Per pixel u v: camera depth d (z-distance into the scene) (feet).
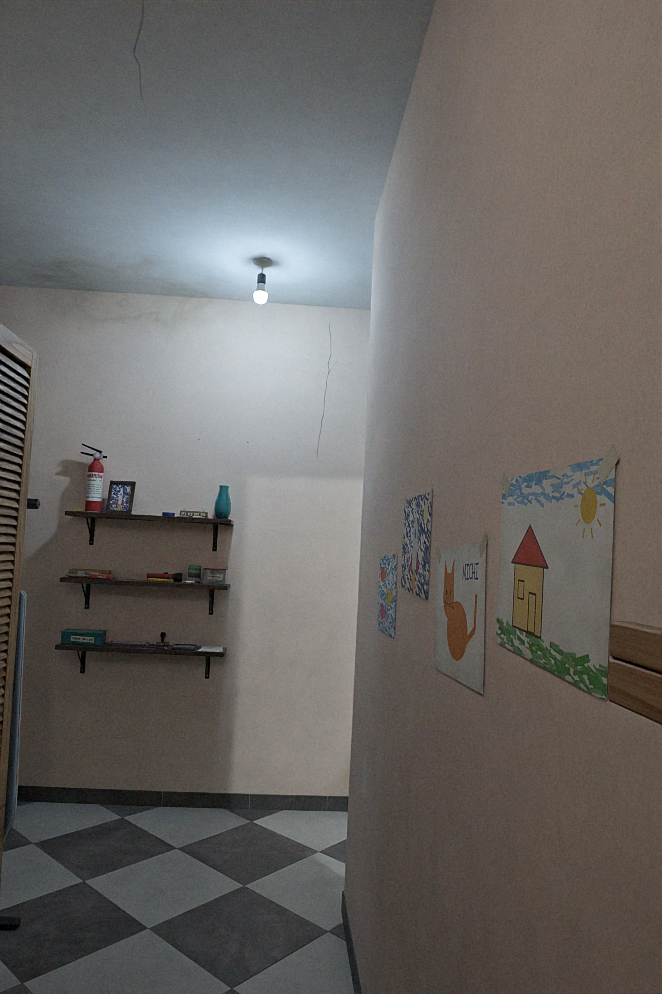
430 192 4.744
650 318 1.689
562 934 1.979
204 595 10.906
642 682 0.953
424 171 5.024
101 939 6.875
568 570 2.100
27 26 5.306
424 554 4.294
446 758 3.474
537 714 2.294
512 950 2.372
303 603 11.014
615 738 1.751
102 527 10.865
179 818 10.168
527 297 2.621
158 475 10.993
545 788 2.184
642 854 1.581
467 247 3.609
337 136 6.654
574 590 2.048
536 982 2.141
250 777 10.748
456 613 3.427
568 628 2.075
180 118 6.467
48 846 8.940
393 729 5.087
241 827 9.965
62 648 10.148
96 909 7.452
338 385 11.323
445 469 3.863
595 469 1.951
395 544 5.473
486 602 2.948
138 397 11.062
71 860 8.586
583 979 1.824
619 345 1.849
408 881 4.220
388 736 5.293
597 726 1.855
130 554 10.867
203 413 11.122
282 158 7.084
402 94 5.977
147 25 5.270
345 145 6.800
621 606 1.764
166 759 10.672
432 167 4.714
